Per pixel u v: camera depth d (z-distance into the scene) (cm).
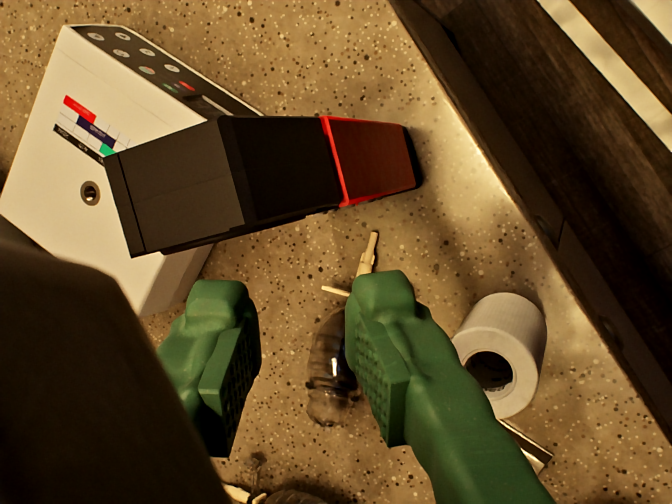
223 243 41.3
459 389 14.4
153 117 35.2
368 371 16.2
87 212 38.0
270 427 42.5
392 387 14.6
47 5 43.2
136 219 20.3
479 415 13.8
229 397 15.2
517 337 28.2
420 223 36.3
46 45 43.8
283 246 39.8
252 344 17.4
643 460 34.1
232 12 38.3
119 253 37.7
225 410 14.8
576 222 118.4
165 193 19.8
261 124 20.1
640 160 112.7
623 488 34.7
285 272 40.0
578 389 34.7
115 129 36.3
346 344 18.0
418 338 16.1
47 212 39.2
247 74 38.7
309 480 42.0
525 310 32.5
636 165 113.1
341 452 40.8
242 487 44.2
